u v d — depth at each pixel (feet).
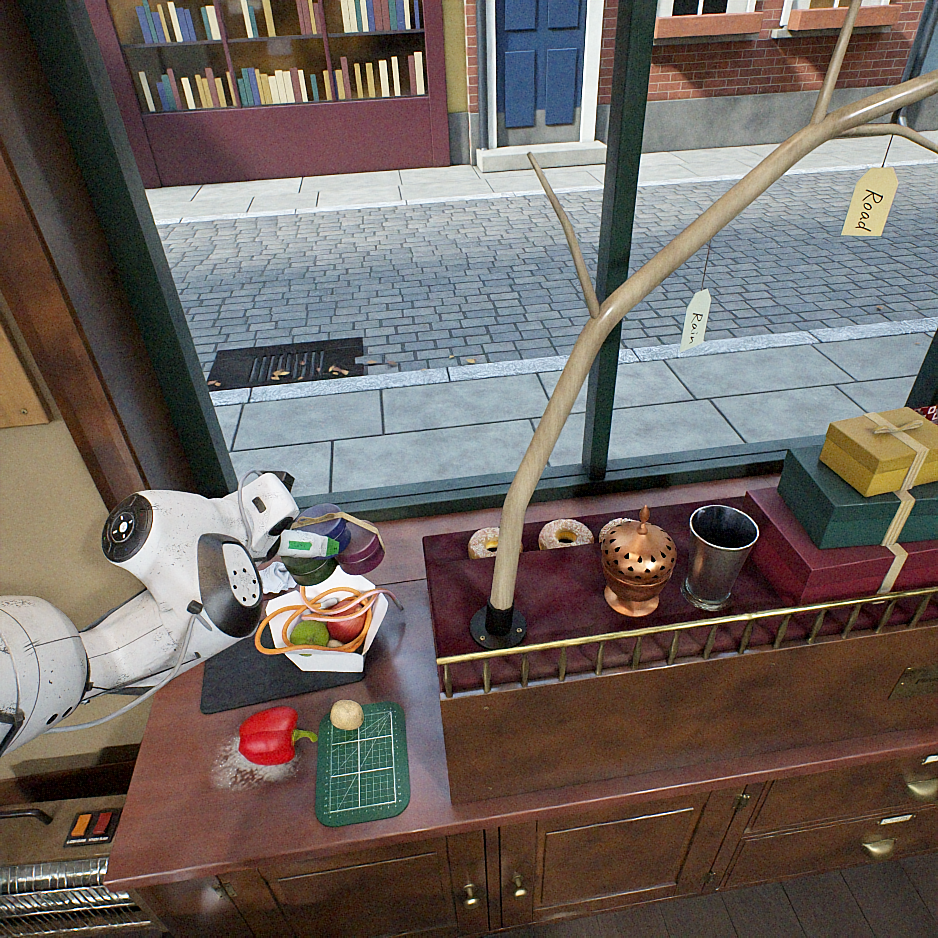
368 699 3.415
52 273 2.685
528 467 2.185
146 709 4.452
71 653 1.517
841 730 3.075
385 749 3.181
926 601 2.569
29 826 3.756
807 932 4.036
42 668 1.430
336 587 3.675
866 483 2.456
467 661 2.370
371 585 3.676
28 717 1.405
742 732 2.951
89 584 3.729
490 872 3.381
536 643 2.624
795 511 2.742
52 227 2.703
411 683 3.483
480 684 2.516
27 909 3.740
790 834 3.638
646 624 2.679
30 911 3.763
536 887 3.631
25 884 3.610
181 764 3.167
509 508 2.271
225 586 2.116
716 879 3.898
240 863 2.821
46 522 3.438
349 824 2.909
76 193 2.954
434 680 3.492
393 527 4.482
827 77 1.629
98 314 3.033
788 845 3.728
